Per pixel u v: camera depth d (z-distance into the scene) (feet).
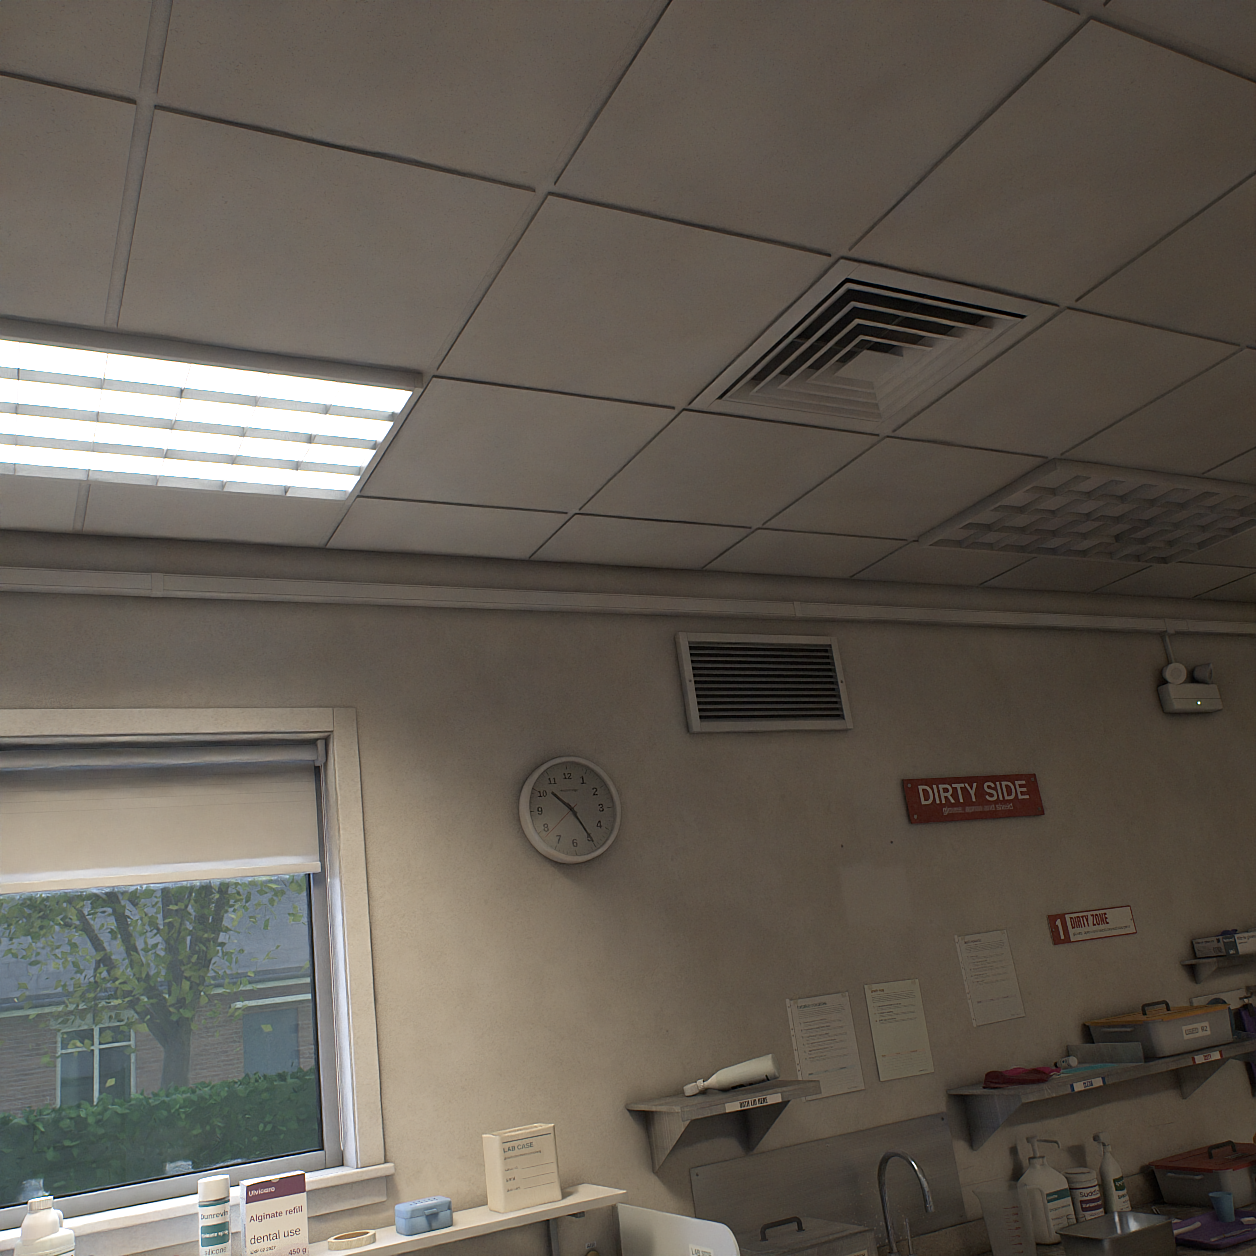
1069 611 15.169
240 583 10.129
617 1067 10.448
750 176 6.471
